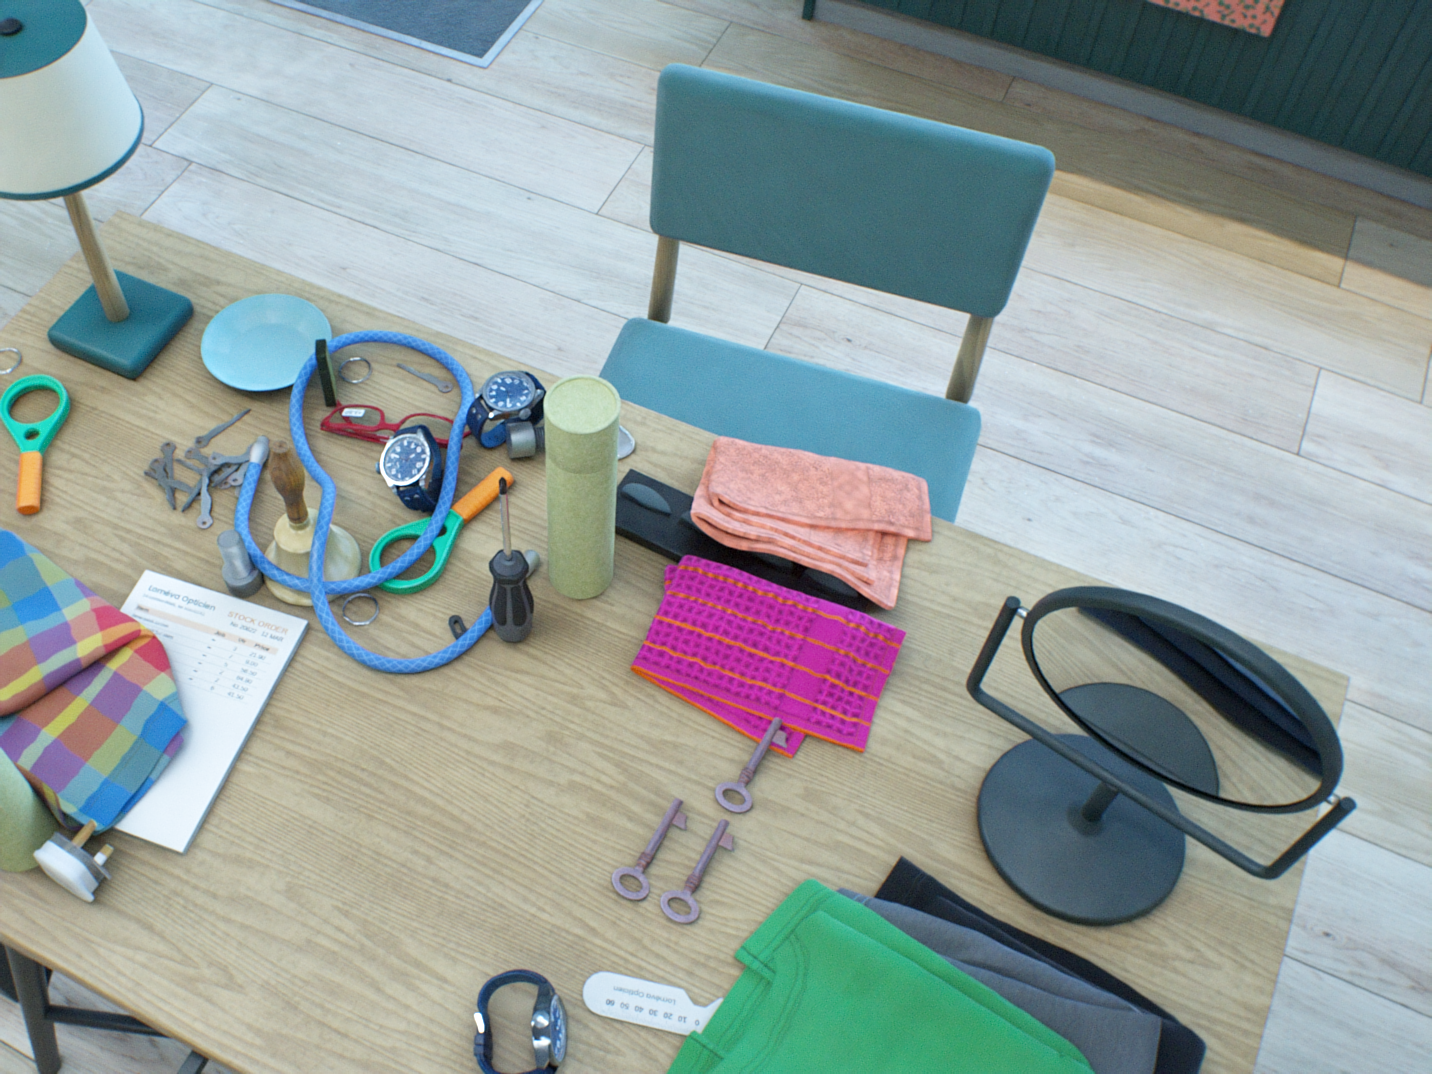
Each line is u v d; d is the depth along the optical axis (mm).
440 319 2343
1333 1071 1646
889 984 938
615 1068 945
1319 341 2285
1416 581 2025
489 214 2480
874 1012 935
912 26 2686
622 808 1048
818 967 960
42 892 1020
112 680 1091
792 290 2365
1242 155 2537
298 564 1131
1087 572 2044
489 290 2378
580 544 1083
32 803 994
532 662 1118
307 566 1133
